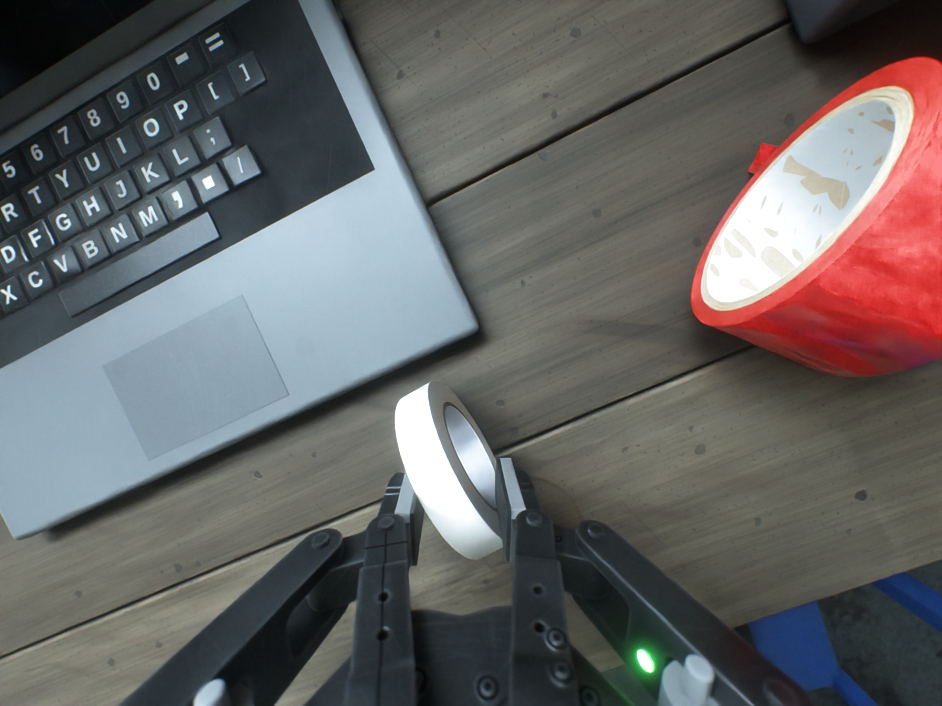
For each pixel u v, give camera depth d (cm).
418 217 18.5
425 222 18.5
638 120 18.7
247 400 20.0
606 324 19.6
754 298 13.0
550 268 19.7
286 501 22.0
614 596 10.8
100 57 18.9
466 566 21.3
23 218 20.3
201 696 6.6
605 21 18.5
